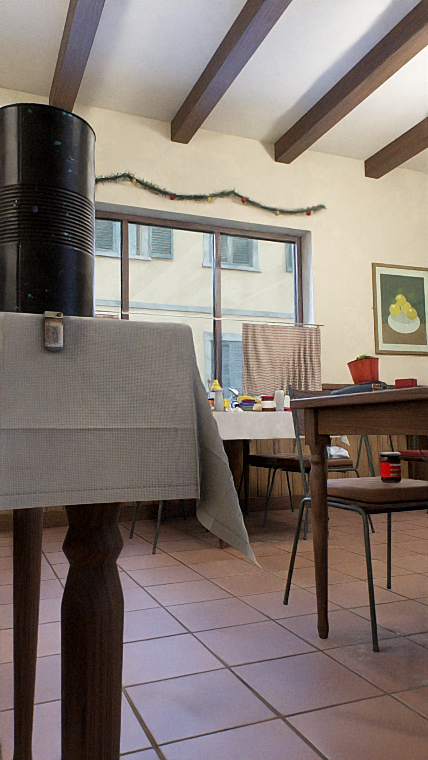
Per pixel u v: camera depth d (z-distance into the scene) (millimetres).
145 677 1564
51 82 4053
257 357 4661
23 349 458
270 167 4900
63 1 3311
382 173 5200
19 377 454
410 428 1464
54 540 3524
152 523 4089
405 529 3749
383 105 4393
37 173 525
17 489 442
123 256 4521
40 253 520
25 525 1125
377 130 4754
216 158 4712
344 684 1509
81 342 476
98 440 472
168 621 2005
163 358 501
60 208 530
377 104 4378
